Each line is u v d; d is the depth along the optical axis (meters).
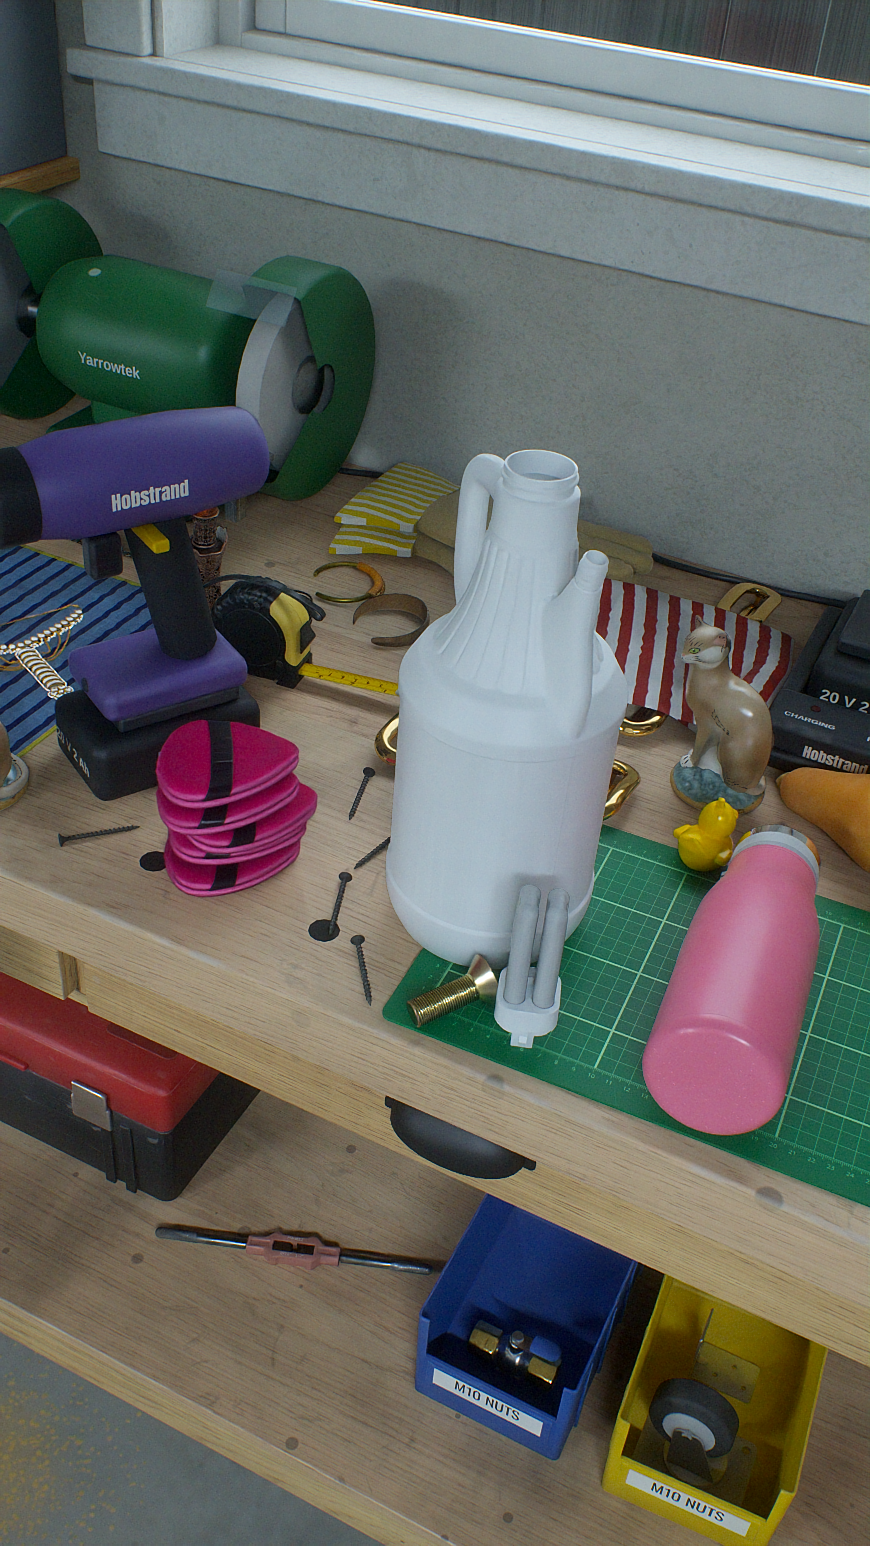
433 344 1.236
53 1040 1.365
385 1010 0.782
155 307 1.135
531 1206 0.886
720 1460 1.247
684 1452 1.225
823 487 1.148
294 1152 1.497
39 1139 1.479
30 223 1.184
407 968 0.812
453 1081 0.765
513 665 0.703
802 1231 0.705
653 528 1.236
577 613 0.670
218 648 0.917
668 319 1.131
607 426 1.204
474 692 0.707
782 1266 0.725
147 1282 1.364
